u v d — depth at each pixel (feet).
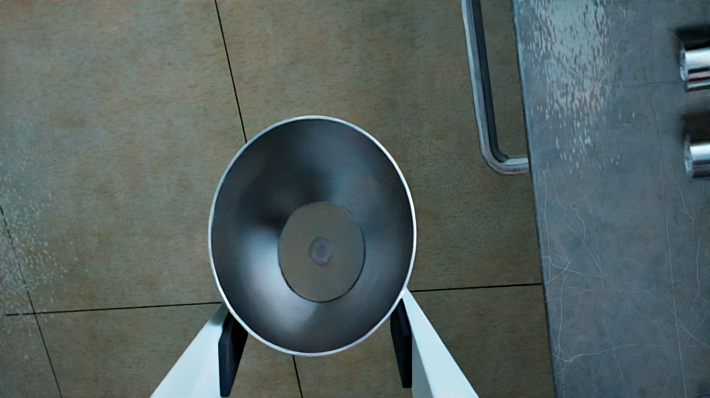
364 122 4.243
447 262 4.379
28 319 5.410
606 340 1.220
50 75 4.706
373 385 4.789
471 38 1.404
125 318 5.164
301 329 0.543
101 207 4.922
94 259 5.074
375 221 0.607
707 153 0.994
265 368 4.977
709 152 0.994
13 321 5.456
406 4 3.971
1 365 5.631
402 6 3.980
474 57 1.414
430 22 3.967
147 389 5.315
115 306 5.155
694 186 1.106
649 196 1.128
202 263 4.847
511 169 1.463
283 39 4.217
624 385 1.236
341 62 4.168
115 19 4.460
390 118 4.194
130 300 5.103
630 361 1.220
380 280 0.566
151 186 4.765
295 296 0.648
